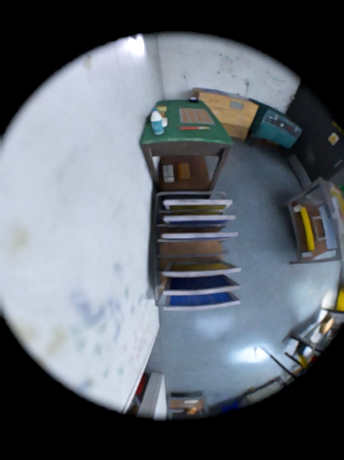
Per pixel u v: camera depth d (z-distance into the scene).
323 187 0.444
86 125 0.160
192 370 0.654
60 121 0.083
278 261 1.019
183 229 1.119
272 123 0.934
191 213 1.037
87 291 0.202
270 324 0.772
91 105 0.138
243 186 1.329
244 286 0.985
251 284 0.983
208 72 0.671
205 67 0.573
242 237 1.141
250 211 1.223
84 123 0.150
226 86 0.890
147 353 0.450
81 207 0.213
